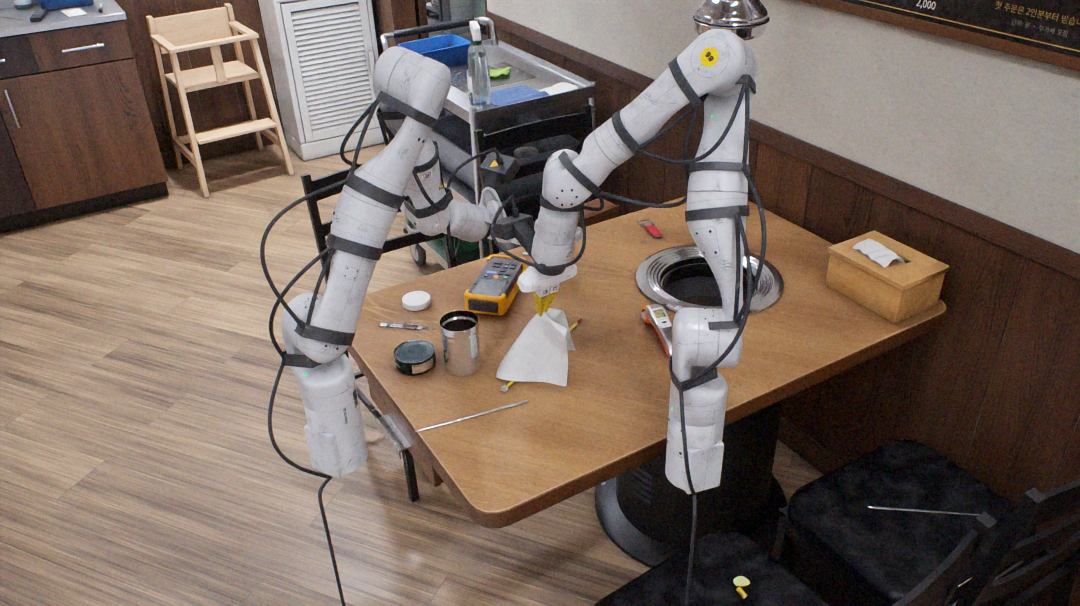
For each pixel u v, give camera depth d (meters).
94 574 2.295
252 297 3.482
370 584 2.243
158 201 4.289
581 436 1.605
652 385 1.730
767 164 2.364
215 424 2.810
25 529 2.439
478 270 2.141
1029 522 1.314
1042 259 1.753
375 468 2.614
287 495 2.526
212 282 3.593
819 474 2.542
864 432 2.349
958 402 2.048
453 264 2.711
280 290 3.524
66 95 3.867
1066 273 1.718
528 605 2.174
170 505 2.504
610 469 1.548
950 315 1.994
